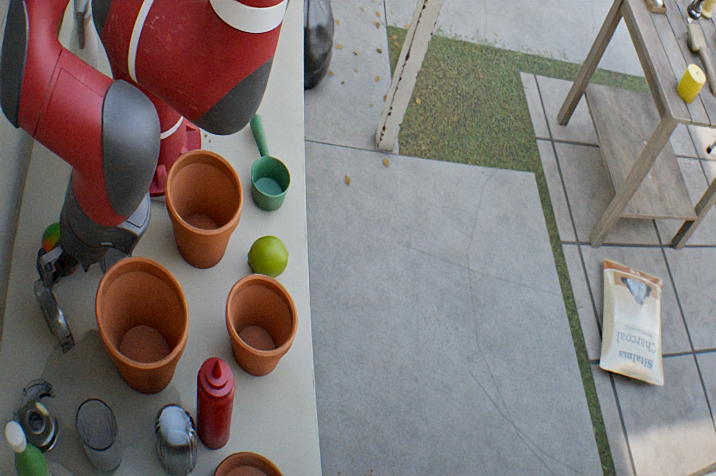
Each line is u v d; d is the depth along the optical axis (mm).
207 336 1009
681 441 2175
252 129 1278
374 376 1937
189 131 1206
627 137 2781
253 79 874
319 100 2507
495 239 2444
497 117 2830
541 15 3377
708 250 2831
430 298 2188
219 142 1250
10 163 960
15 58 548
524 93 2984
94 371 873
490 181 2604
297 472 935
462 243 2377
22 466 620
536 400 2094
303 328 1097
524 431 2007
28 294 883
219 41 836
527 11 3351
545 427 2041
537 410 2071
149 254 1046
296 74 1435
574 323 2344
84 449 788
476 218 2469
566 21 3430
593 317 2390
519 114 2892
